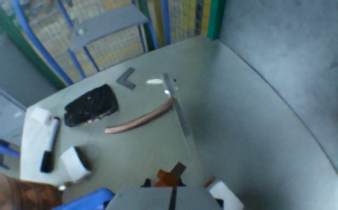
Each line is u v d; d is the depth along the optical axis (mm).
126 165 236
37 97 940
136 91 326
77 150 243
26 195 137
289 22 189
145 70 362
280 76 260
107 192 153
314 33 154
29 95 847
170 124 272
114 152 251
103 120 292
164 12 516
